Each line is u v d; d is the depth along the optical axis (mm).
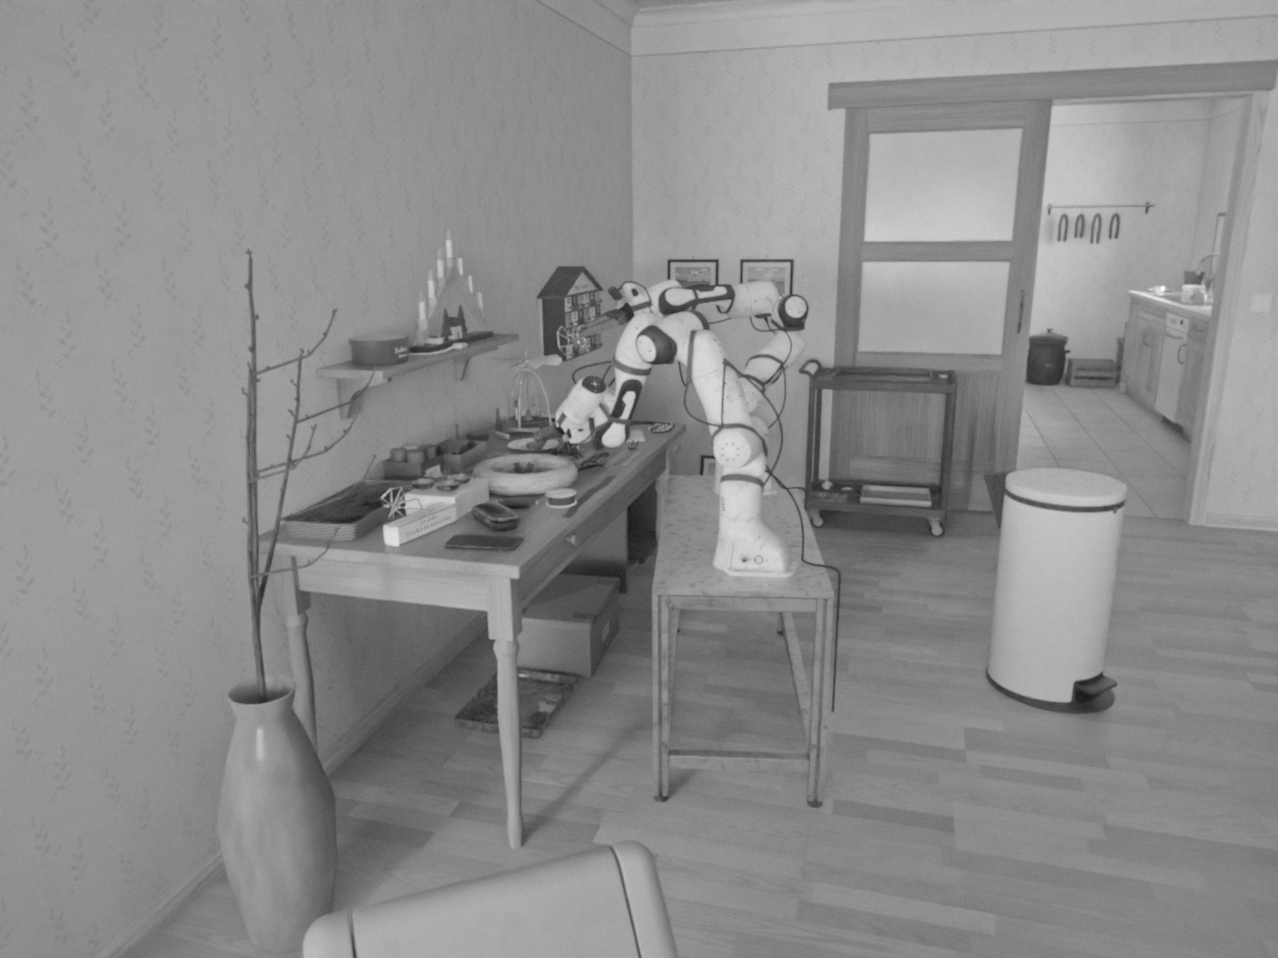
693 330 2373
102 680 1867
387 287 2787
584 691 3091
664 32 4854
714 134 4911
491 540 2190
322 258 2472
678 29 4831
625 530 3845
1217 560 4227
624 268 5055
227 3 2079
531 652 3203
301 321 2403
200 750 2148
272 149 2254
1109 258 8745
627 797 2512
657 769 2462
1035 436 6738
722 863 2247
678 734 2822
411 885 2183
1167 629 3515
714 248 5059
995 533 4629
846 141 4697
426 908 892
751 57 4767
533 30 3693
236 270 2161
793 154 4826
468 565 2079
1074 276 8866
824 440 5152
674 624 3266
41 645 1727
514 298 3682
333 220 2508
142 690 1969
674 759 2453
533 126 3753
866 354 4930
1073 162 8632
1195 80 4204
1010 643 3003
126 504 1896
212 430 2119
